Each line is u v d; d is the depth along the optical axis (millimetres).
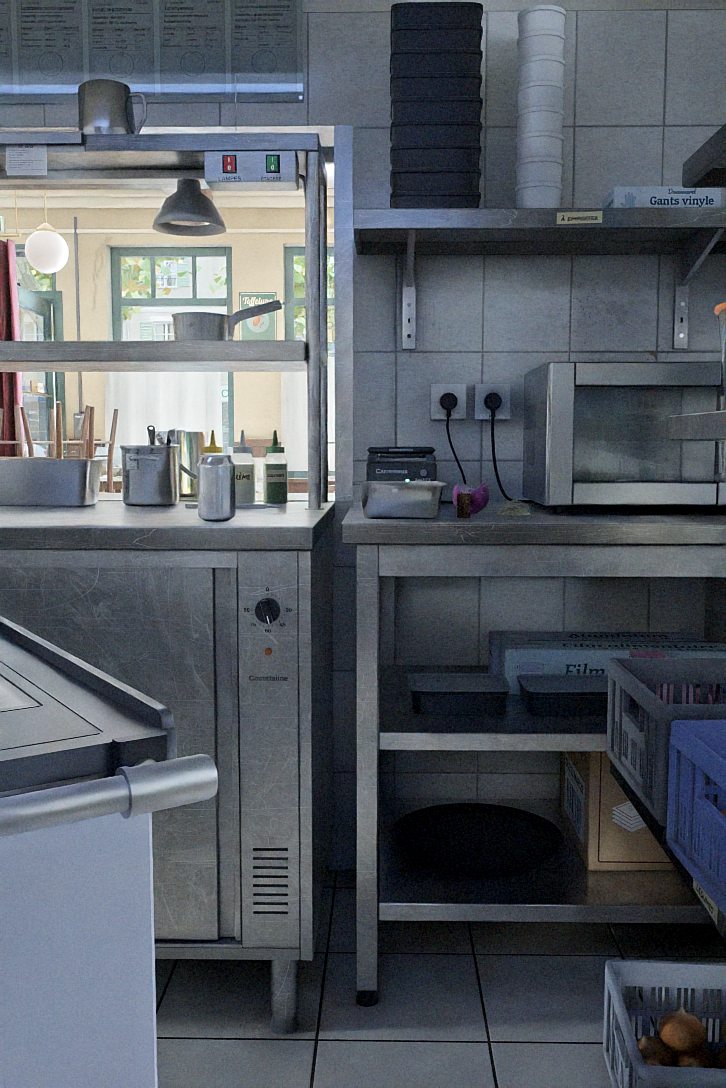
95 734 616
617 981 1662
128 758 596
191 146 1960
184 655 1675
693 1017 1597
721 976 1665
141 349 2003
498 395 2256
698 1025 1583
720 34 2224
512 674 2056
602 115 2247
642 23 2225
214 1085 1619
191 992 1893
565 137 2253
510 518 1809
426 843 2087
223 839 1721
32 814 526
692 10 2220
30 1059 596
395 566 1771
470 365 2309
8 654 847
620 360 2301
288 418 7946
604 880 1920
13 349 2007
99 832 608
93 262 7897
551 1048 1719
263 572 1650
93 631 1674
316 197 1975
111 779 557
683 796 1218
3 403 7004
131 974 628
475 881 1915
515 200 2269
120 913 621
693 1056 1613
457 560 1768
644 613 2360
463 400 2274
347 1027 1780
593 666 2046
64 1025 606
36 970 593
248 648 1664
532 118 2065
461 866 1974
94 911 611
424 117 2047
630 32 2227
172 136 1959
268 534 1634
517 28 2231
